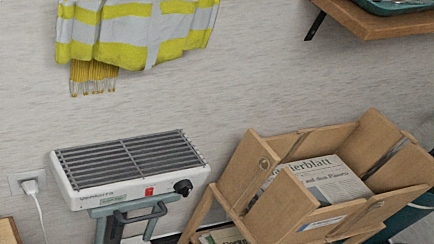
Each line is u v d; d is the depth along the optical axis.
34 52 0.645
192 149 0.849
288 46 0.806
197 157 0.837
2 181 0.920
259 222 1.007
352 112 1.112
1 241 0.848
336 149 1.144
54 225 1.180
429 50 0.961
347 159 1.122
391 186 1.026
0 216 1.049
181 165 0.826
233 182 1.056
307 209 0.836
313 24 0.765
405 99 1.136
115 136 0.896
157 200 0.884
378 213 1.009
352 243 1.201
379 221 1.085
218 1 0.590
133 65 0.635
